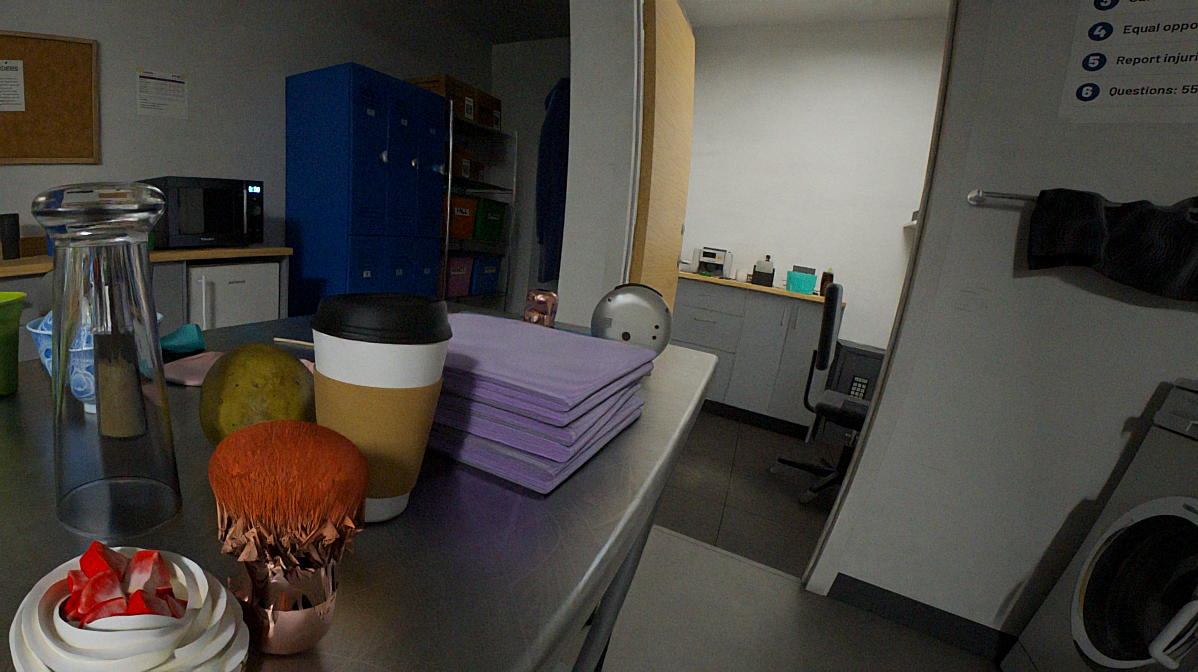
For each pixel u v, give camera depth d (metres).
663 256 1.859
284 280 2.309
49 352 0.406
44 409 0.429
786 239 2.554
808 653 1.005
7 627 0.191
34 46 1.845
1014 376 0.725
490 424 0.308
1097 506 0.595
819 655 0.987
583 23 1.447
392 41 3.080
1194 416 0.401
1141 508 0.458
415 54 3.251
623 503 0.267
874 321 2.203
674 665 1.086
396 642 0.184
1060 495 0.659
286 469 0.151
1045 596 0.688
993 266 0.726
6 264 1.667
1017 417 0.728
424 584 0.215
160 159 2.363
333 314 0.232
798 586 1.263
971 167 0.717
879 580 1.053
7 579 0.220
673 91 1.590
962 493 0.853
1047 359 0.660
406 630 0.189
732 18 2.304
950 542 0.884
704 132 2.794
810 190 2.348
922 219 0.857
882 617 1.043
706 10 2.317
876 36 1.766
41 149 2.007
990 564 0.798
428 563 0.229
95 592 0.140
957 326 0.821
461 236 3.379
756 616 1.184
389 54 3.093
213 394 0.300
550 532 0.245
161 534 0.257
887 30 1.710
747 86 2.465
